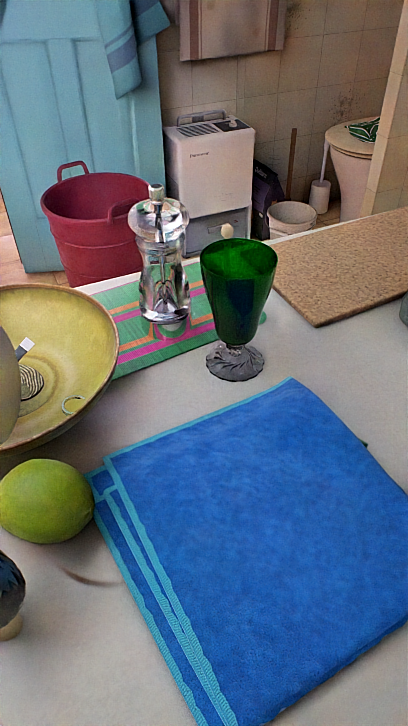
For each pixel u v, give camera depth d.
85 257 1.706
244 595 0.331
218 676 0.297
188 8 1.797
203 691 0.295
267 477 0.397
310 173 2.563
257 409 0.449
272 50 2.017
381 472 0.395
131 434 0.441
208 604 0.327
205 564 0.346
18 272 2.224
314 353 0.516
